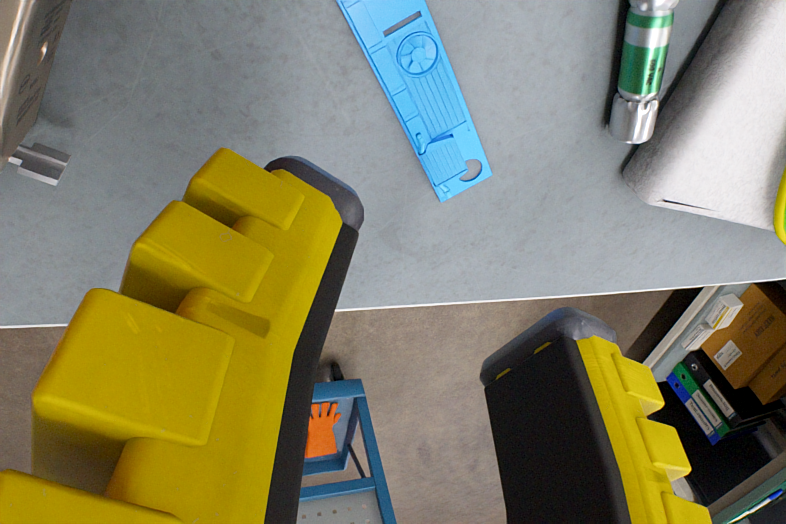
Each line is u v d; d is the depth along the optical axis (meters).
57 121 0.105
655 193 0.147
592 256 0.190
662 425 0.065
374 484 1.174
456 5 0.111
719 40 0.125
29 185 0.113
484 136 0.138
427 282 0.175
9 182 0.111
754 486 1.262
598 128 0.146
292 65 0.111
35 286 0.134
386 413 1.821
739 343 1.566
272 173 0.054
